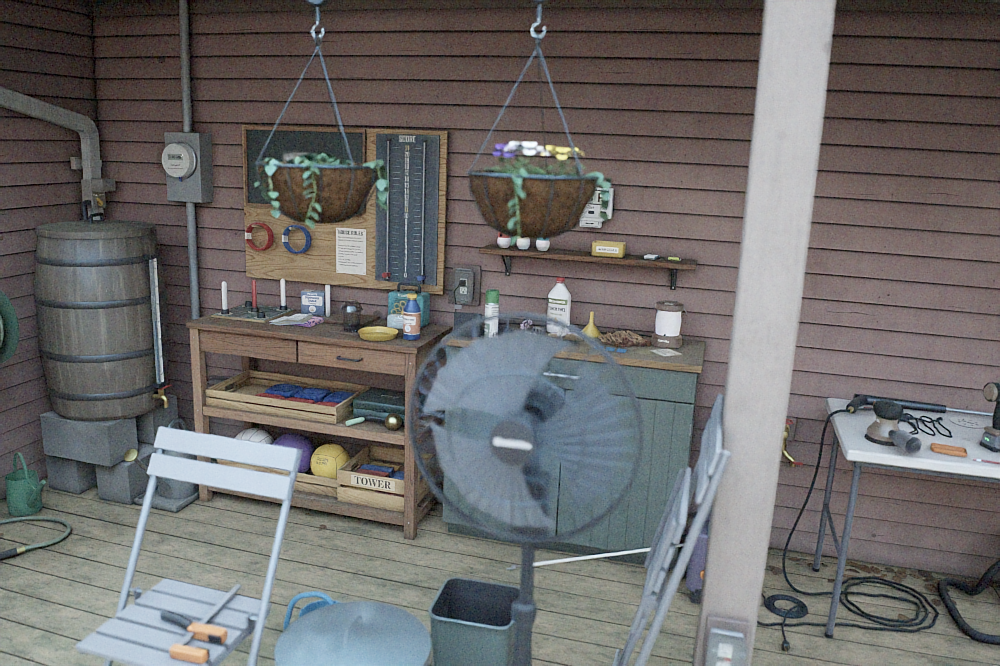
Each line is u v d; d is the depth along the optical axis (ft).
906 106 9.589
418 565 10.451
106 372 11.215
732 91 10.125
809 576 10.501
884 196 9.865
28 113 11.176
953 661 8.692
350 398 11.501
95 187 12.444
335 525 11.416
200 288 12.988
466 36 10.904
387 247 11.663
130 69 12.450
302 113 11.802
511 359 4.868
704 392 11.057
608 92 10.544
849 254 10.159
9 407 11.692
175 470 6.972
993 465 8.107
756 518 6.171
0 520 10.894
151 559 10.230
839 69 9.720
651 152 10.546
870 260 10.096
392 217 11.592
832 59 9.689
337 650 6.081
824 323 10.391
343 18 11.316
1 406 11.557
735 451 6.103
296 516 11.632
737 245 10.524
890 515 10.691
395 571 10.253
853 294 10.225
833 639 9.084
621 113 10.566
